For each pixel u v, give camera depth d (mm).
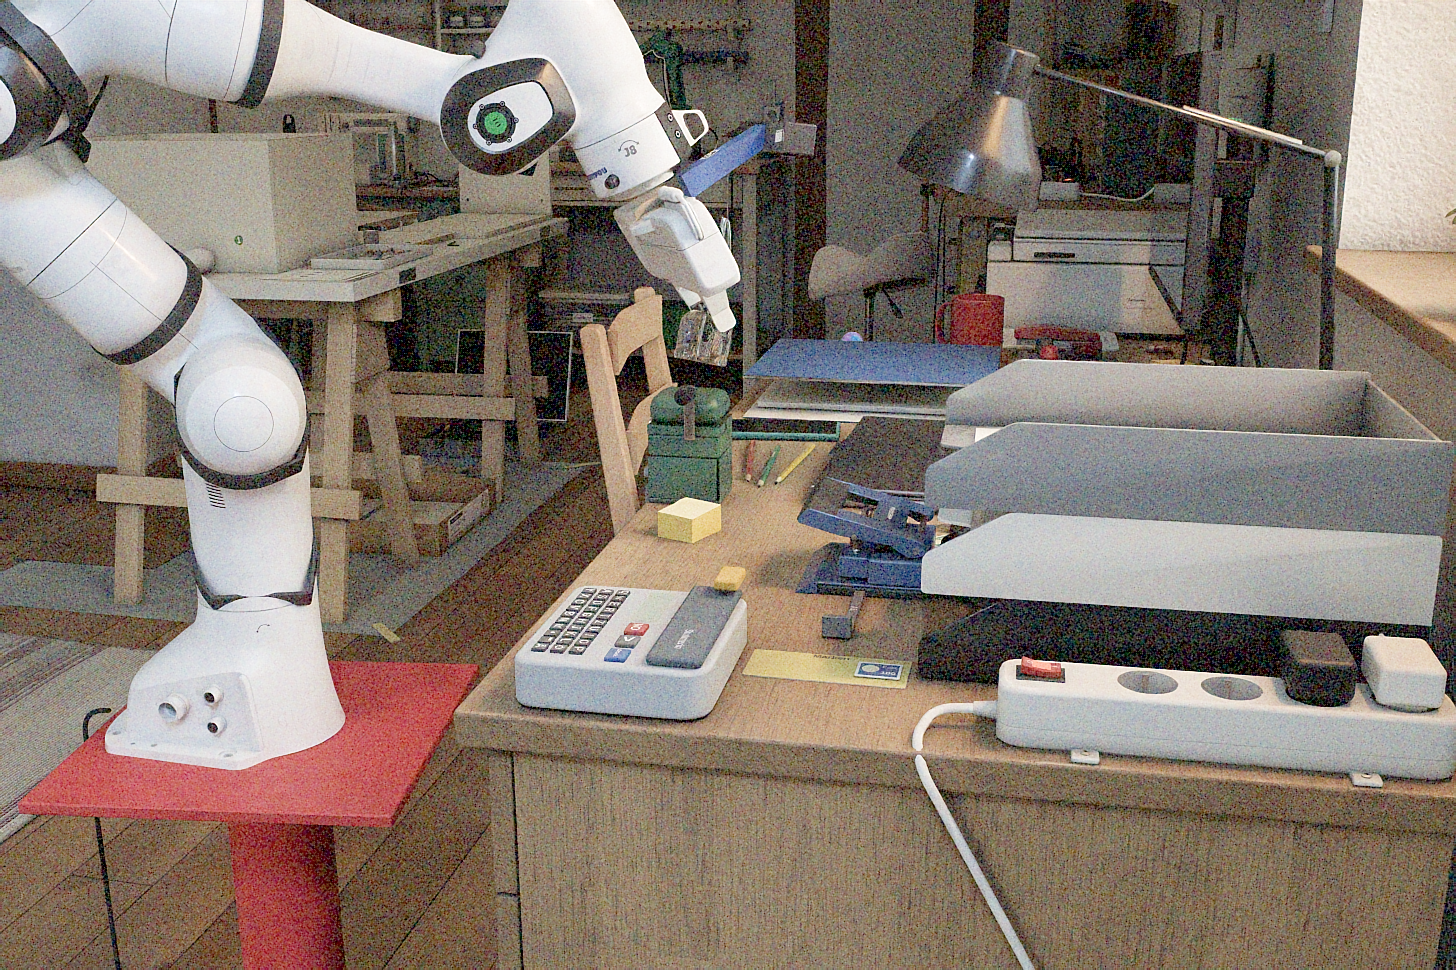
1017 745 951
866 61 5676
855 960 1006
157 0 1115
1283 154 2076
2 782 2464
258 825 1397
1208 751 924
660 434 1479
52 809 1270
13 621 3224
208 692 1344
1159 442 980
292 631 1358
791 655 1101
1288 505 973
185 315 1281
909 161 1339
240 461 1235
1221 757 923
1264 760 918
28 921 2067
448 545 3706
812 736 968
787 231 5912
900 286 4630
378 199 5651
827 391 1974
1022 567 1021
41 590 3411
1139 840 941
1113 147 3478
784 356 1984
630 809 1011
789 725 984
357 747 1379
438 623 3215
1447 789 890
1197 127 1680
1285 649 937
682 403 1417
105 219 1224
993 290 2564
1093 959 970
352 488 4126
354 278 3018
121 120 4025
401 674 1549
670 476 1487
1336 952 934
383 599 3353
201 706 1354
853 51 5676
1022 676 955
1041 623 1028
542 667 995
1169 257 1916
